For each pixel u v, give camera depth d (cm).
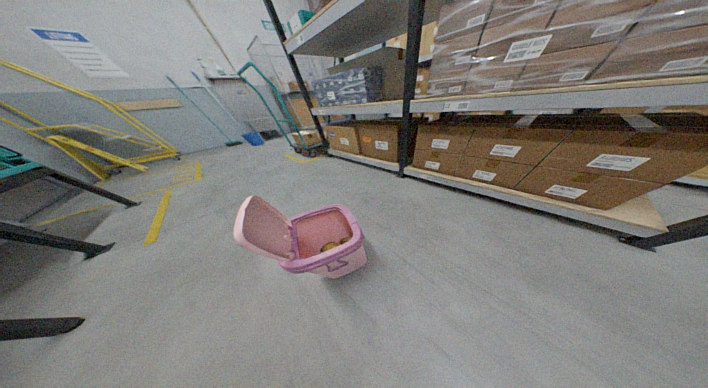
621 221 49.0
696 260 45.4
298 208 88.5
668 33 29.7
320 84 104.7
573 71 39.1
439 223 67.9
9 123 138.6
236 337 40.3
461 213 72.0
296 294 48.1
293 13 252.7
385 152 107.1
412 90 64.5
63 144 148.9
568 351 32.8
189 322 44.4
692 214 59.2
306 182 117.4
